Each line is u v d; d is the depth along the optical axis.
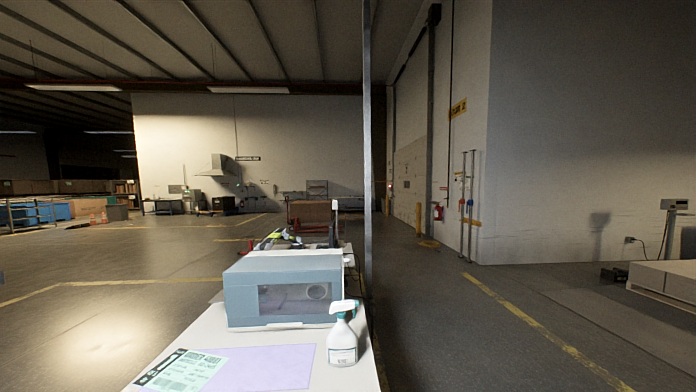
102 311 2.086
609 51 2.963
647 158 3.145
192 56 7.091
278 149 9.216
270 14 5.365
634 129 3.091
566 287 2.472
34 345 1.649
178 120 8.881
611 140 3.088
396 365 1.437
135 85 8.478
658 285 2.082
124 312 2.066
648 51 2.994
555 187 3.108
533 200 3.108
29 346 1.639
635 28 2.953
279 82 8.964
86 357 1.529
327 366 0.680
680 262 2.245
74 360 1.503
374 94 9.000
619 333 1.712
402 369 1.406
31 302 2.259
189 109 8.865
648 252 3.293
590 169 3.112
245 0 4.775
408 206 6.186
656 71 3.028
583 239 3.211
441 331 1.761
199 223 6.774
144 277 2.846
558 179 3.099
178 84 8.562
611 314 1.935
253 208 9.394
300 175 9.373
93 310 2.104
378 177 9.367
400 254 3.664
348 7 5.174
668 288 2.019
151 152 8.940
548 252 3.199
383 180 9.391
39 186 10.254
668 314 1.886
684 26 2.989
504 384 1.295
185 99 8.820
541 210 3.130
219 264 3.284
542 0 2.848
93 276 2.892
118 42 6.227
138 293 2.426
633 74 3.013
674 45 3.007
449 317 1.943
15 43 6.183
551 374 1.360
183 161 9.045
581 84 2.985
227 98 8.907
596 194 3.154
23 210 6.530
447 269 3.014
